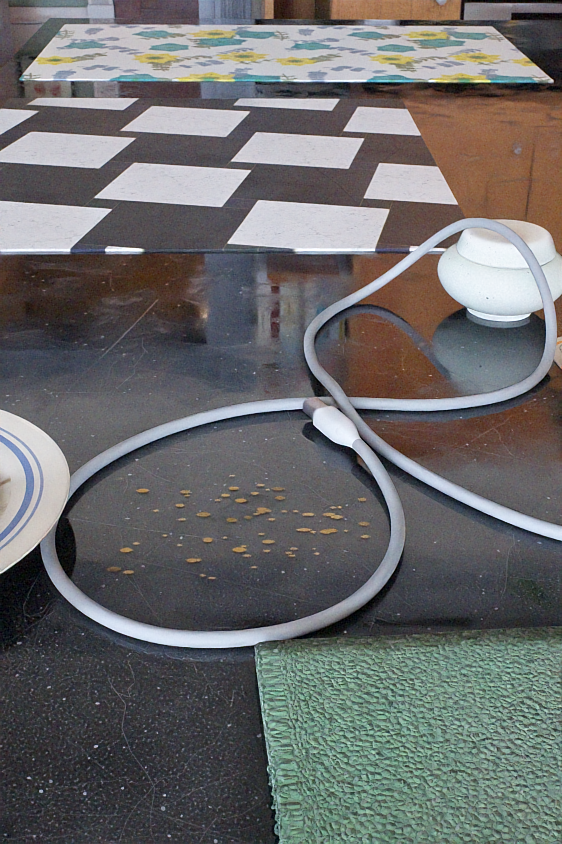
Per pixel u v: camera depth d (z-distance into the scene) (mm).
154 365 633
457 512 503
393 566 458
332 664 397
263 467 536
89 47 1463
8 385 610
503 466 539
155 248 795
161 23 1637
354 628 431
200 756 372
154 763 370
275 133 1080
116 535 485
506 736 367
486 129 1110
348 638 409
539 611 442
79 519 496
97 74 1315
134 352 648
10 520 465
